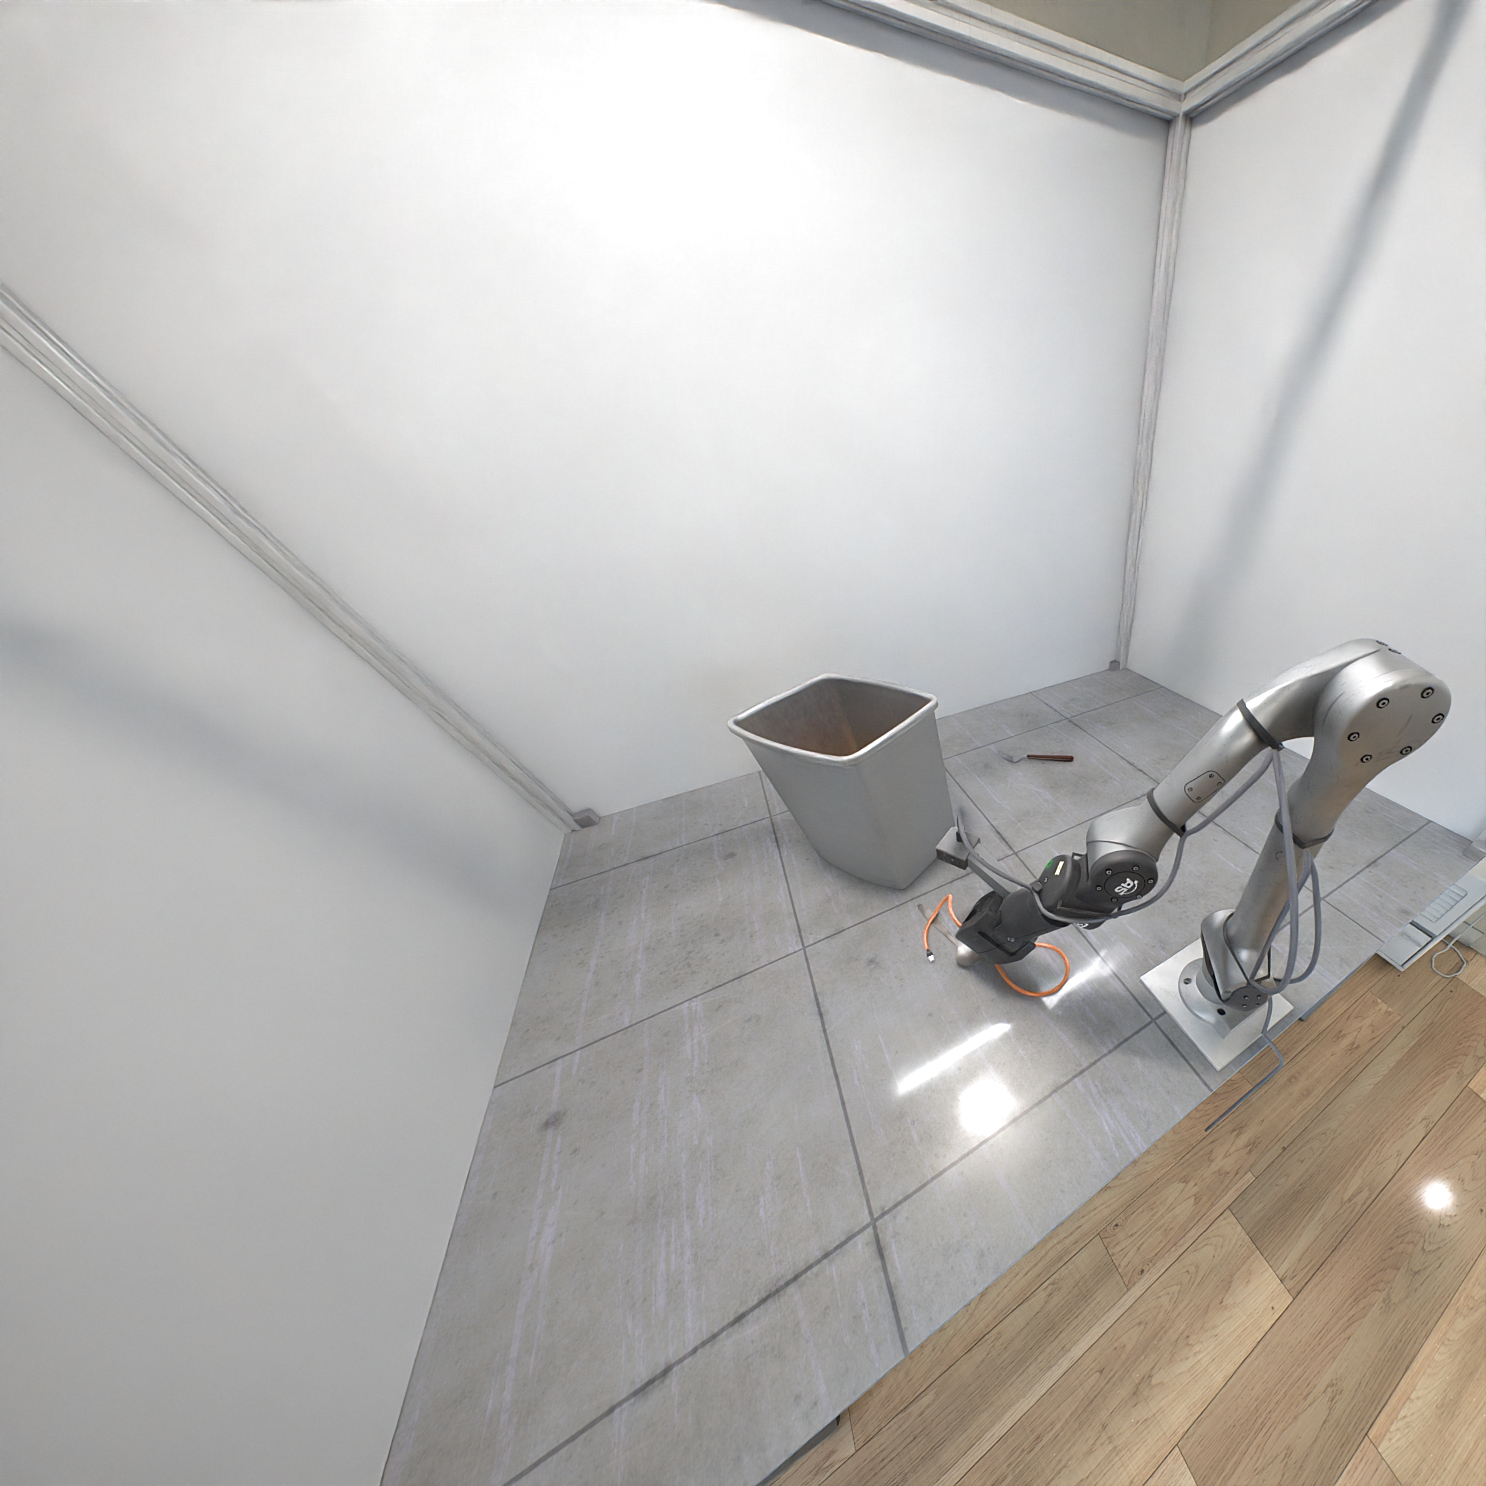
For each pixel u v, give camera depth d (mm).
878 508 891
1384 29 575
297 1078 397
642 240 583
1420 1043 1341
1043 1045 579
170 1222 308
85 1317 268
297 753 511
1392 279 653
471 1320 407
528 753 828
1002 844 865
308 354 515
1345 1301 949
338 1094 418
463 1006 564
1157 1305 950
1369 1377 873
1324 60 626
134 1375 274
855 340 738
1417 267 629
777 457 771
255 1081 373
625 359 630
